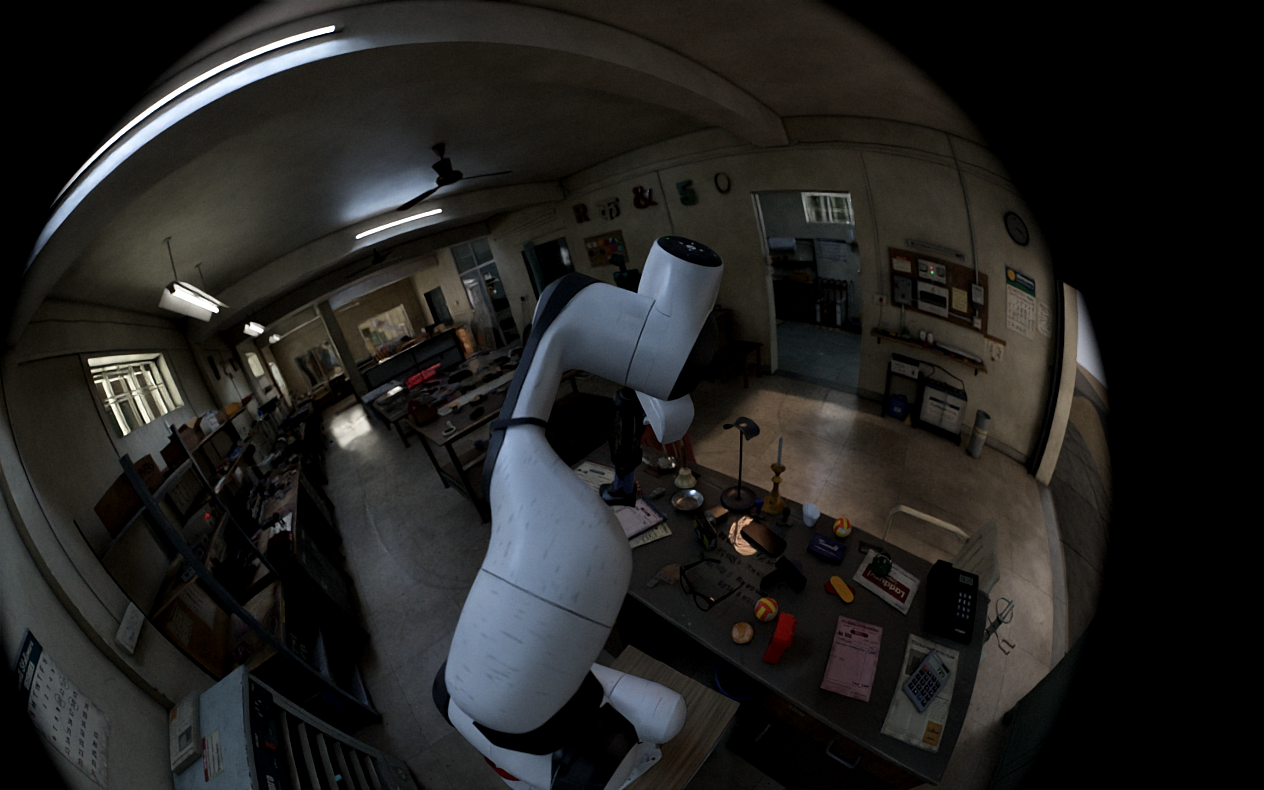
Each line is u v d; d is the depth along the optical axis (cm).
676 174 286.0
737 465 256.2
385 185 226.2
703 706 75.4
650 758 68.2
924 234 119.2
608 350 30.8
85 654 29.7
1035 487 86.3
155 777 30.4
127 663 47.9
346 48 28.8
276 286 273.1
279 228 193.5
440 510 322.8
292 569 175.6
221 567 151.5
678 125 211.8
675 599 91.7
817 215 467.0
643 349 29.5
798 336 449.1
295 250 268.4
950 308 136.5
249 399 378.8
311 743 95.2
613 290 30.2
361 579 272.2
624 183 343.3
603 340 30.4
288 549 169.8
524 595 21.8
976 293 99.0
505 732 22.8
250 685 73.8
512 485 25.6
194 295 129.2
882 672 50.9
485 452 333.5
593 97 148.8
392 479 409.0
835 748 50.8
